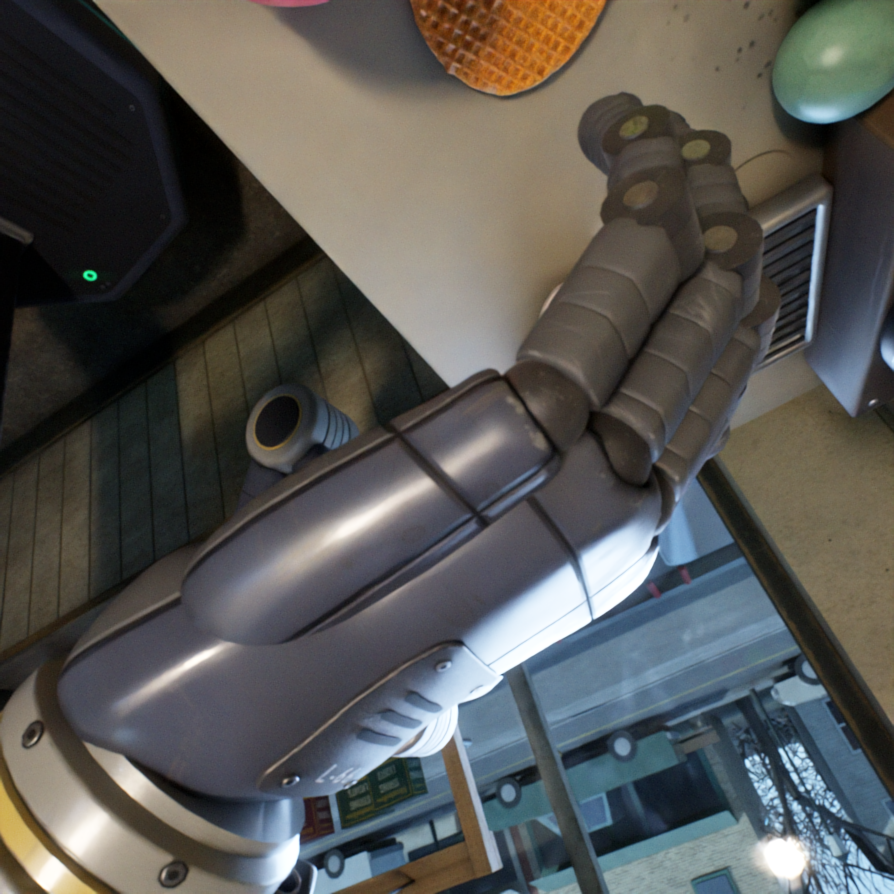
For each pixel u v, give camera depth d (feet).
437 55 0.922
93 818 0.283
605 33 0.995
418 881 3.689
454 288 1.340
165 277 4.343
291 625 0.295
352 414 3.615
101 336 4.568
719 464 4.390
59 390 4.846
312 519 0.285
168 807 0.298
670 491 0.383
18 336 4.352
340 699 0.316
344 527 0.281
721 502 4.393
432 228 1.195
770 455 4.053
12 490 4.892
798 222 1.419
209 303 4.626
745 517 4.287
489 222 1.227
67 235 3.083
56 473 4.720
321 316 4.068
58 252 3.138
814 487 3.868
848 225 1.401
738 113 1.204
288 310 4.242
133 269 3.346
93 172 2.881
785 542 3.822
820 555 3.714
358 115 0.977
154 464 4.242
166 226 3.207
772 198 1.411
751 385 2.148
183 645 0.296
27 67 2.489
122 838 0.283
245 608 0.290
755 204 1.425
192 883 0.296
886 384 1.814
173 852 0.292
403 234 1.185
